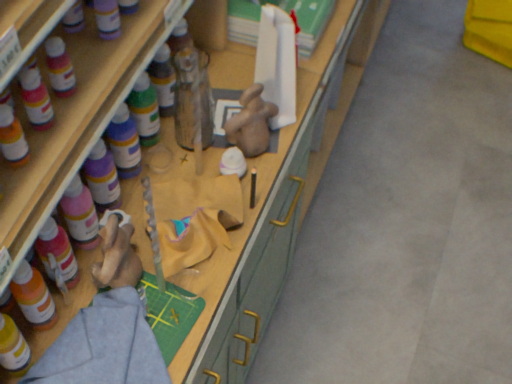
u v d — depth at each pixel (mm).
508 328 2033
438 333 2033
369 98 2441
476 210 2218
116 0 939
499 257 2139
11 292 1111
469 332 2031
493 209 2219
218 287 1134
